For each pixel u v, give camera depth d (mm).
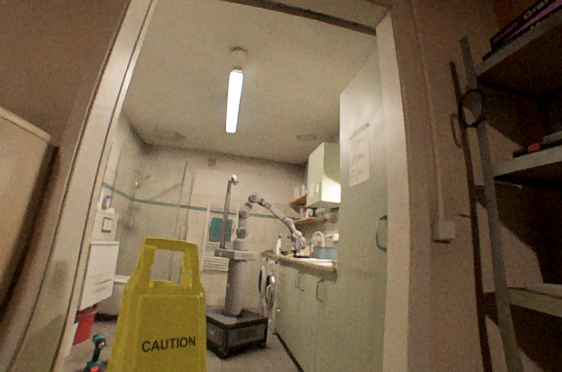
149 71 2270
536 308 599
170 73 2296
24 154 525
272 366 1898
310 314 1715
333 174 2696
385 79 1037
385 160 1098
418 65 983
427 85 945
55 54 701
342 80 2229
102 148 795
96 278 1921
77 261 702
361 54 1885
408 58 962
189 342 748
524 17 774
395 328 767
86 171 700
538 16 737
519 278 840
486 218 872
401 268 798
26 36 697
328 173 2687
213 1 1522
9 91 650
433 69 997
